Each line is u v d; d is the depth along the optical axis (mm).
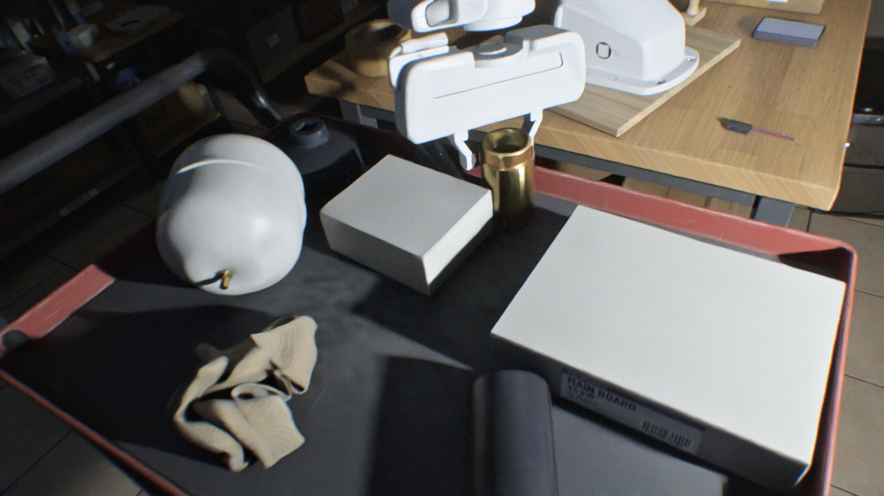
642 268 505
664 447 438
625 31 733
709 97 755
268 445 441
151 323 577
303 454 460
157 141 2184
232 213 507
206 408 428
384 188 610
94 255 1919
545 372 464
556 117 752
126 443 481
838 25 870
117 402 512
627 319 466
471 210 574
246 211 512
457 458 447
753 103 736
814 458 416
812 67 788
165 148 2181
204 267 518
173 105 2203
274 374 486
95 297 615
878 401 1301
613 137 708
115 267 627
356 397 494
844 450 1228
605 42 757
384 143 756
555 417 464
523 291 498
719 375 422
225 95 2668
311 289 592
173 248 515
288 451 455
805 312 455
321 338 544
